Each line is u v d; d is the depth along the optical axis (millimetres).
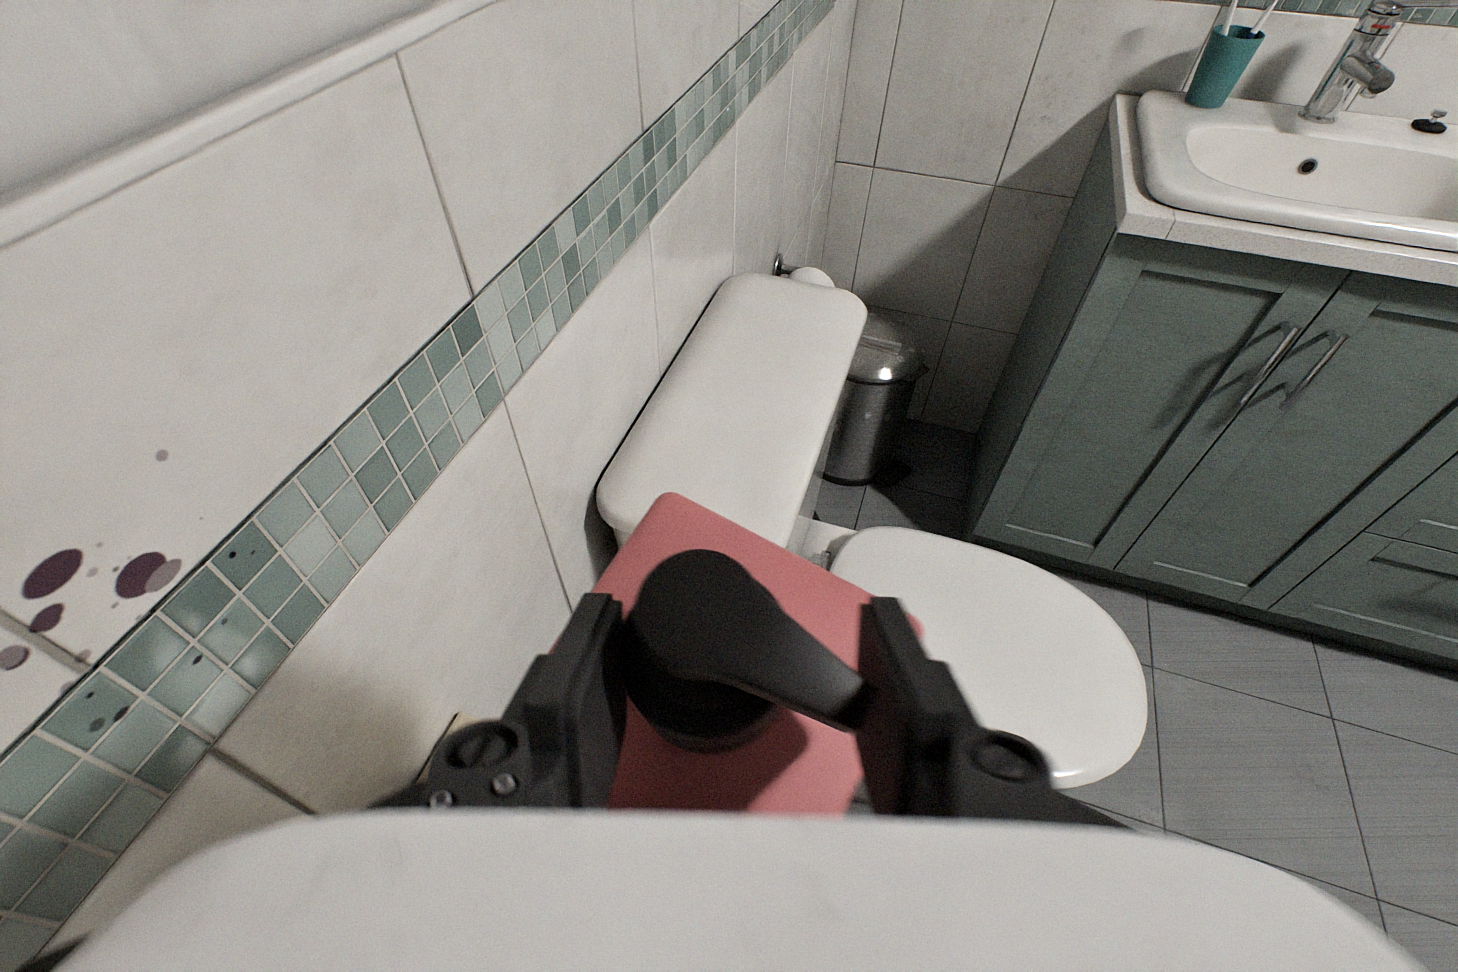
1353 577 1267
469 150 364
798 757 147
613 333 601
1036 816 77
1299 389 998
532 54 394
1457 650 1300
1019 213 1414
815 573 169
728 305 822
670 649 105
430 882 51
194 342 250
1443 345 940
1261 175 1094
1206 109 1099
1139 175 996
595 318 559
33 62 195
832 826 56
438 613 451
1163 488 1254
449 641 472
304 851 54
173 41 228
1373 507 1142
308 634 344
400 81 309
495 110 376
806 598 164
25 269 198
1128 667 926
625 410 675
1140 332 1067
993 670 917
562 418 549
